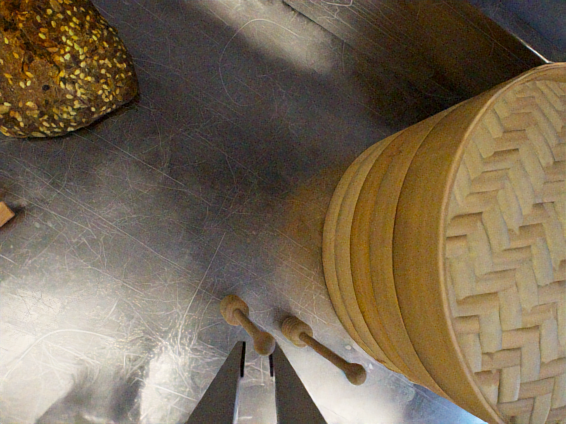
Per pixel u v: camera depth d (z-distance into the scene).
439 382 0.202
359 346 0.306
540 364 0.186
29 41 0.206
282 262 0.289
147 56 0.265
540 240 0.183
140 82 0.262
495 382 0.187
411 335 0.201
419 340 0.195
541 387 0.189
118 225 0.251
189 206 0.268
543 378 0.188
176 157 0.267
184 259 0.264
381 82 0.332
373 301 0.230
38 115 0.217
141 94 0.262
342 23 0.300
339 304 0.286
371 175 0.255
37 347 0.231
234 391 0.145
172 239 0.262
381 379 0.312
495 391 0.188
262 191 0.287
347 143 0.316
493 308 0.181
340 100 0.316
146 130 0.261
